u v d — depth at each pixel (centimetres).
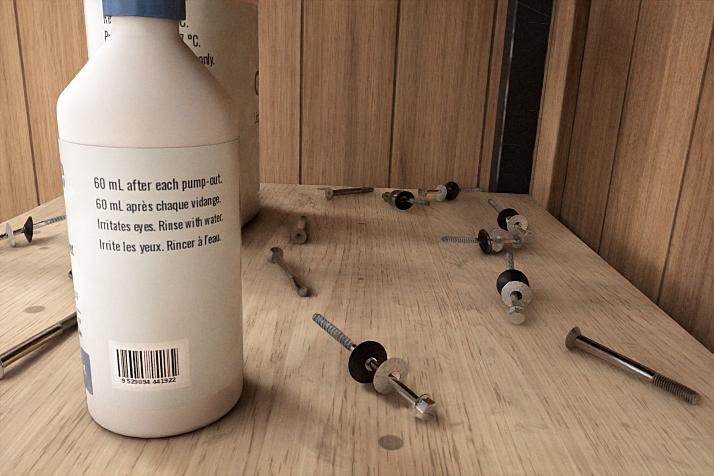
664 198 52.2
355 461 24.6
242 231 55.2
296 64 89.4
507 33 73.0
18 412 26.9
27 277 42.3
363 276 45.3
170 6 22.7
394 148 92.9
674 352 35.2
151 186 22.1
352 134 92.3
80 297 24.3
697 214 47.0
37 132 92.9
